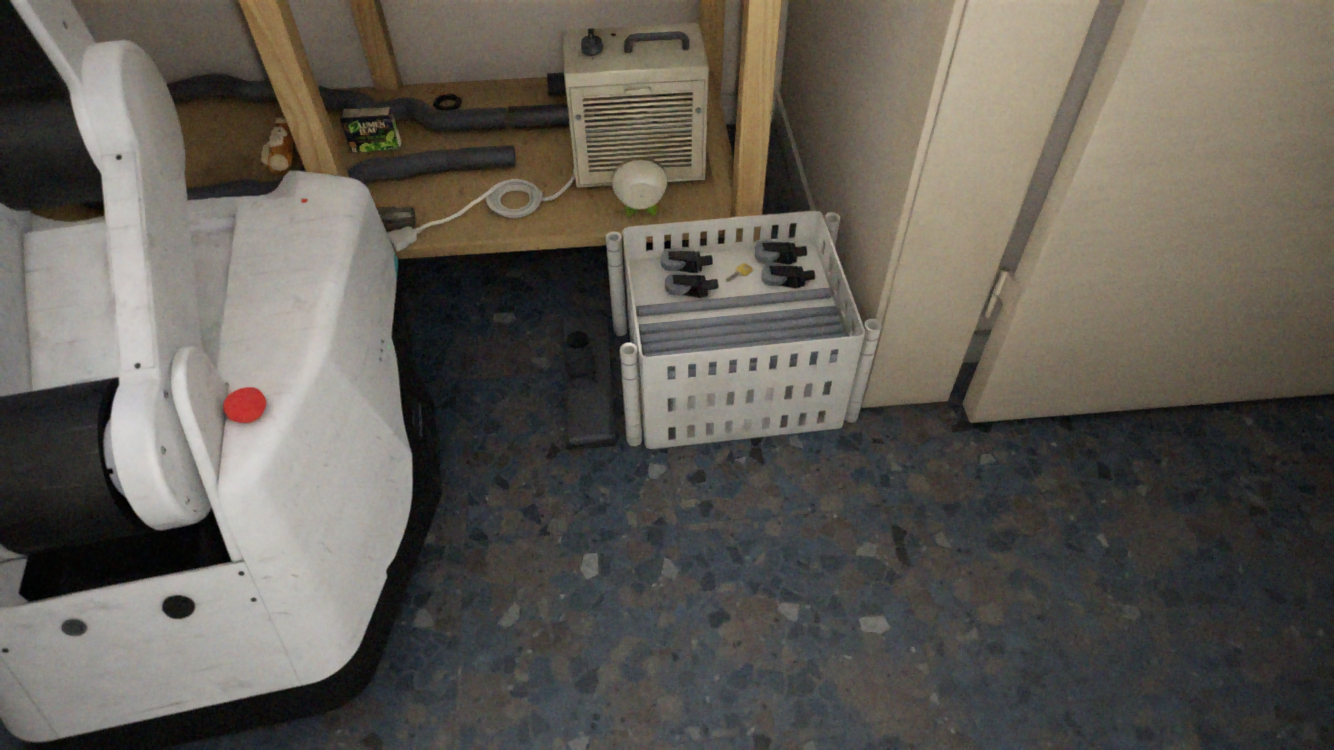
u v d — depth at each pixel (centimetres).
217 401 90.3
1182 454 134.2
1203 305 120.6
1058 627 116.7
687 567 122.3
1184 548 124.1
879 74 118.3
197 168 155.1
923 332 127.2
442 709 110.0
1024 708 109.9
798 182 168.5
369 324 110.9
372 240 116.3
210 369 90.0
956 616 117.7
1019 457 133.9
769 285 136.0
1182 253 112.3
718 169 154.6
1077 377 130.5
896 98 112.3
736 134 133.0
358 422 103.9
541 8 165.9
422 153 151.8
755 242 141.5
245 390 91.4
